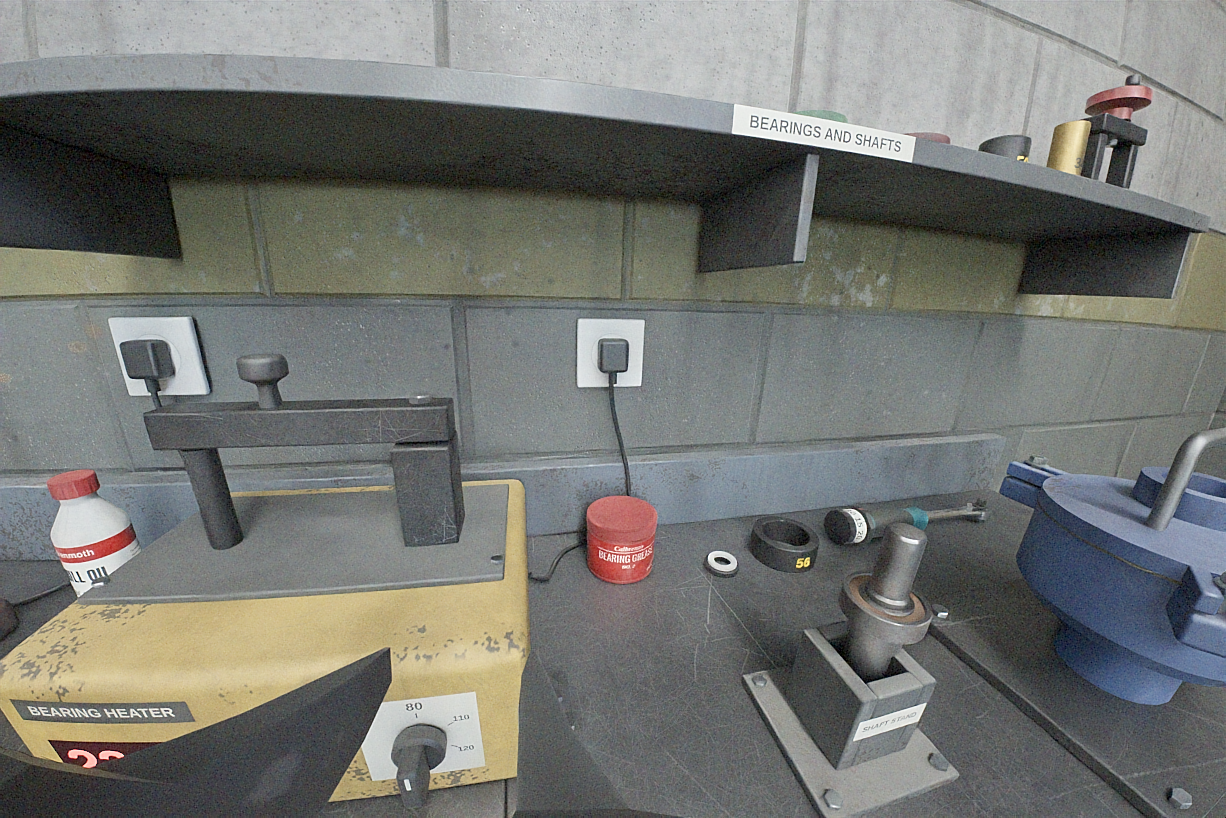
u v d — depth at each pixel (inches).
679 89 16.90
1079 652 11.99
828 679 10.14
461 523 12.27
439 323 17.80
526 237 17.48
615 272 18.66
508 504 14.49
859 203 17.01
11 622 12.11
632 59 16.22
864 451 23.34
